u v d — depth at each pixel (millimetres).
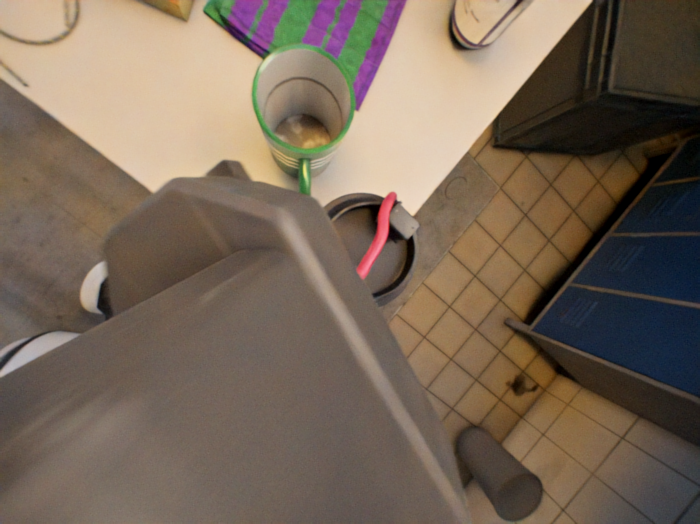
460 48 283
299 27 248
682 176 989
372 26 259
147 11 235
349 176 281
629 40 661
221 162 53
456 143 295
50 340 403
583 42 739
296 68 190
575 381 1201
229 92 253
